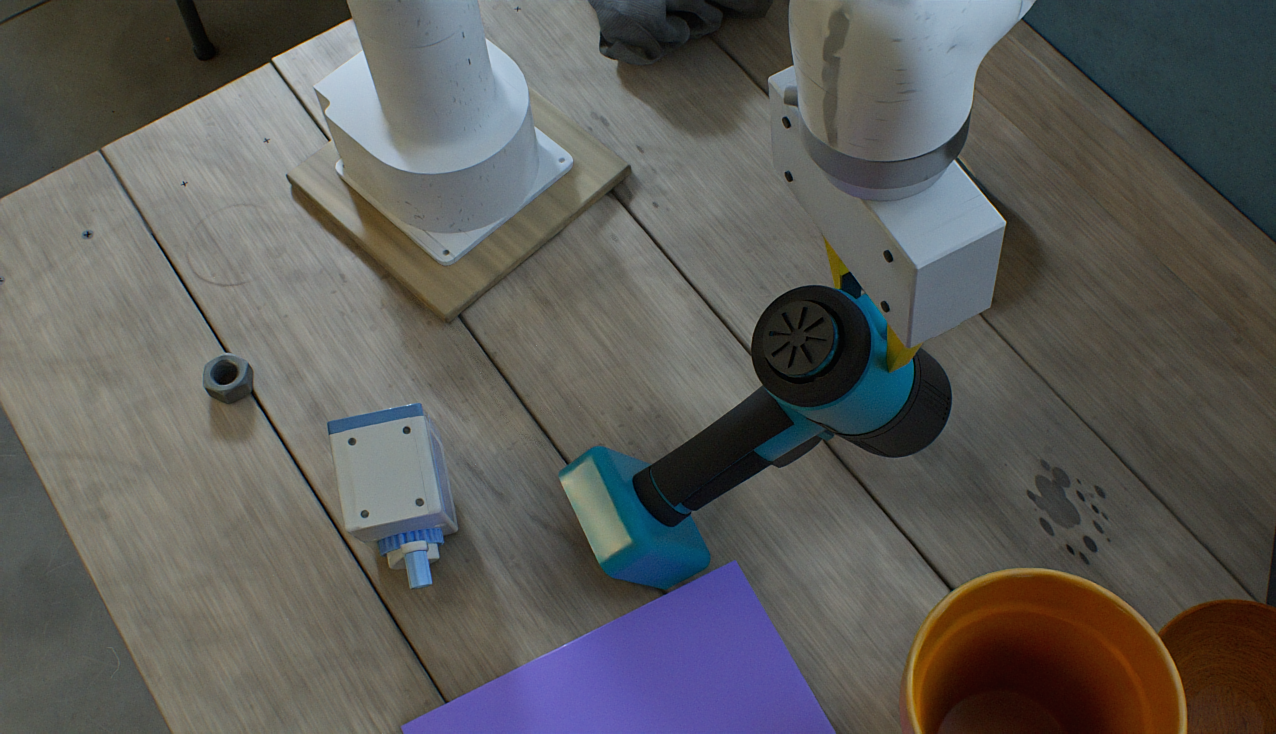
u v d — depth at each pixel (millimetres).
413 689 855
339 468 816
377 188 995
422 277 990
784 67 1087
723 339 969
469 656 864
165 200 1046
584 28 1115
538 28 1116
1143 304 970
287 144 1068
